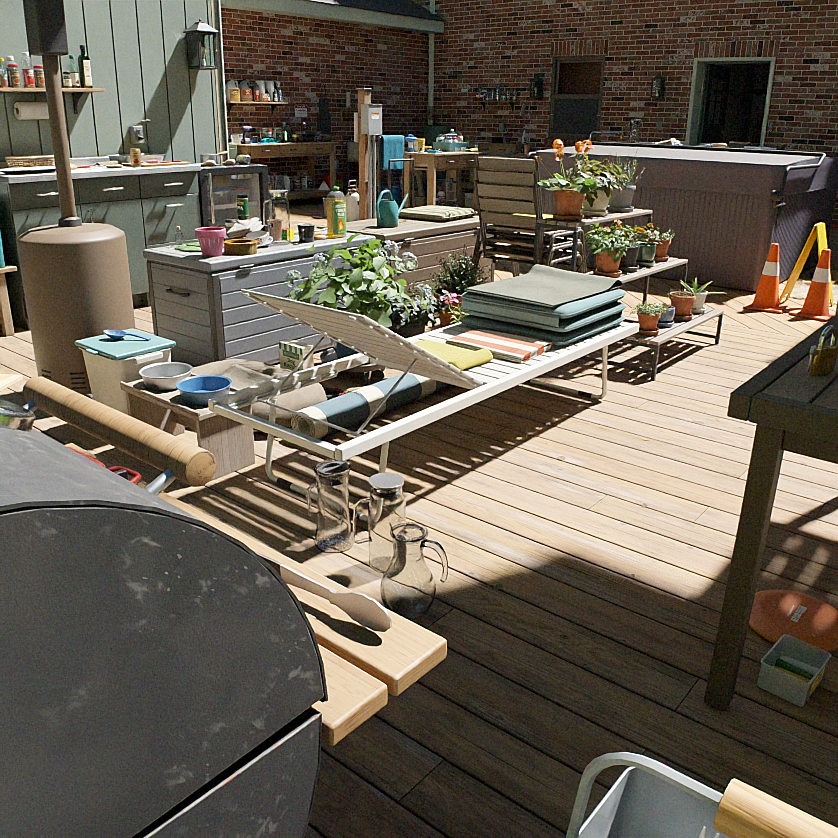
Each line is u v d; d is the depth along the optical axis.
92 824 0.362
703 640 1.928
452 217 4.983
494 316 3.288
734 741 1.600
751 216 5.732
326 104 11.680
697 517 2.526
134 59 5.313
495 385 2.710
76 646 0.333
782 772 1.518
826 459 1.407
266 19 10.538
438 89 13.232
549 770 1.531
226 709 0.415
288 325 4.016
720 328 4.456
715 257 5.989
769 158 5.962
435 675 1.799
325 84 11.623
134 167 4.897
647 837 0.449
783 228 5.937
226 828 0.438
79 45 4.951
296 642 0.447
